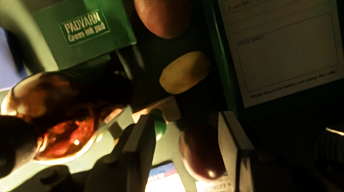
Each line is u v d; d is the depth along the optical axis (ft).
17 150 0.320
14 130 0.328
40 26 0.779
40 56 0.856
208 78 0.880
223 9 0.802
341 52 0.840
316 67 0.852
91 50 0.799
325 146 0.946
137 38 0.843
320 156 0.959
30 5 0.813
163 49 0.853
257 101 0.882
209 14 0.726
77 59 0.807
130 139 0.261
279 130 0.933
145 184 0.265
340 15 0.817
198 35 0.842
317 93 0.884
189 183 0.989
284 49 0.836
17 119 0.349
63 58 0.805
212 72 0.875
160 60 0.863
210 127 0.782
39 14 0.770
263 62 0.847
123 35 0.788
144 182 0.259
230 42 0.829
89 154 0.953
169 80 0.748
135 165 0.236
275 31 0.821
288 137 0.941
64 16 0.772
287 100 0.890
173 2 0.608
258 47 0.833
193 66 0.728
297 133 0.937
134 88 0.888
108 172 0.196
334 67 0.853
